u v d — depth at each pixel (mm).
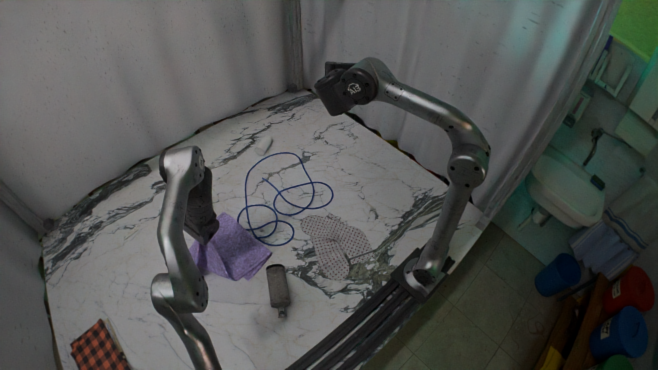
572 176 1148
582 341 900
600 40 359
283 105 1367
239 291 772
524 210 1619
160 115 1069
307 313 733
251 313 730
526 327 1377
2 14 410
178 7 846
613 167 989
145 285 767
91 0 608
